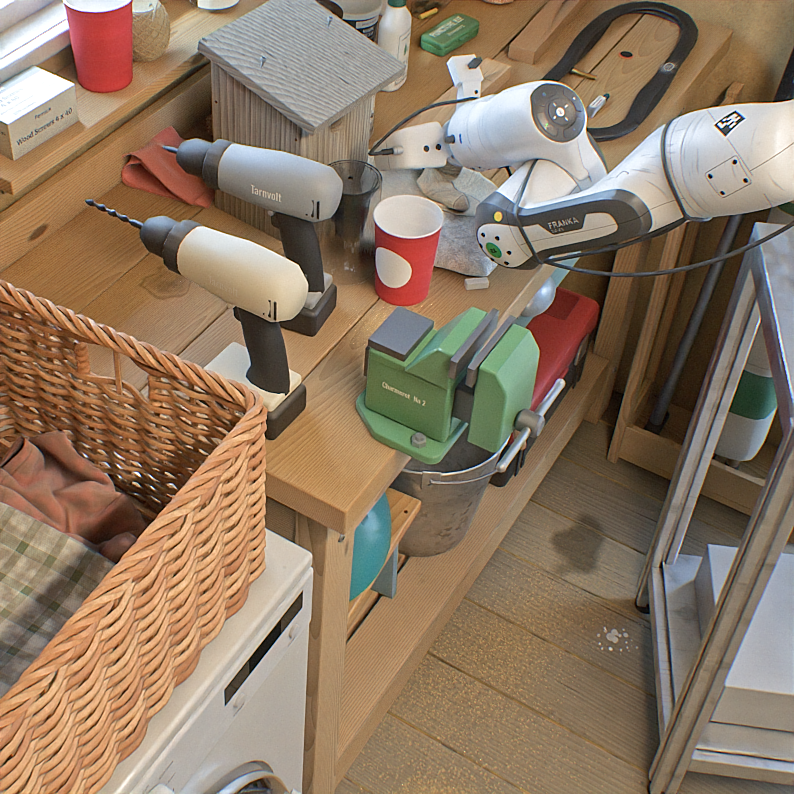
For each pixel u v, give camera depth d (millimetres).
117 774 1178
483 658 2277
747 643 2014
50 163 1489
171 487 1381
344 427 1445
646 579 2290
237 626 1302
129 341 1254
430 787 2092
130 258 1663
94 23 1513
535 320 2401
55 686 996
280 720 1512
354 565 1839
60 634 995
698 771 2007
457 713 2194
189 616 1195
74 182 1695
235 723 1374
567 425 2468
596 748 2150
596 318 2462
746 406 2410
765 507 1597
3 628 1201
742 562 1674
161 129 1826
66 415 1387
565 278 2689
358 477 1389
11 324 1341
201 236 1344
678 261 2456
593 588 2397
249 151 1462
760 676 1970
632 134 1907
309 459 1407
